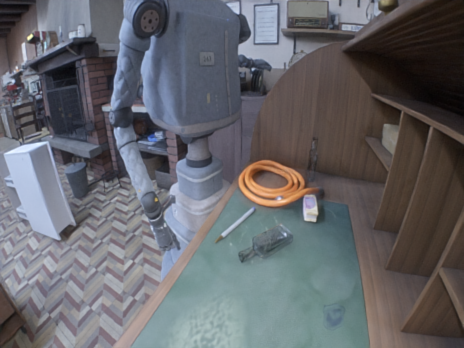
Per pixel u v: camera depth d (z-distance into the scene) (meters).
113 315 0.951
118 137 0.681
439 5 0.100
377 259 0.333
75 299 0.993
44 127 3.221
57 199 1.367
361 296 0.275
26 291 0.956
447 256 0.159
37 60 1.970
